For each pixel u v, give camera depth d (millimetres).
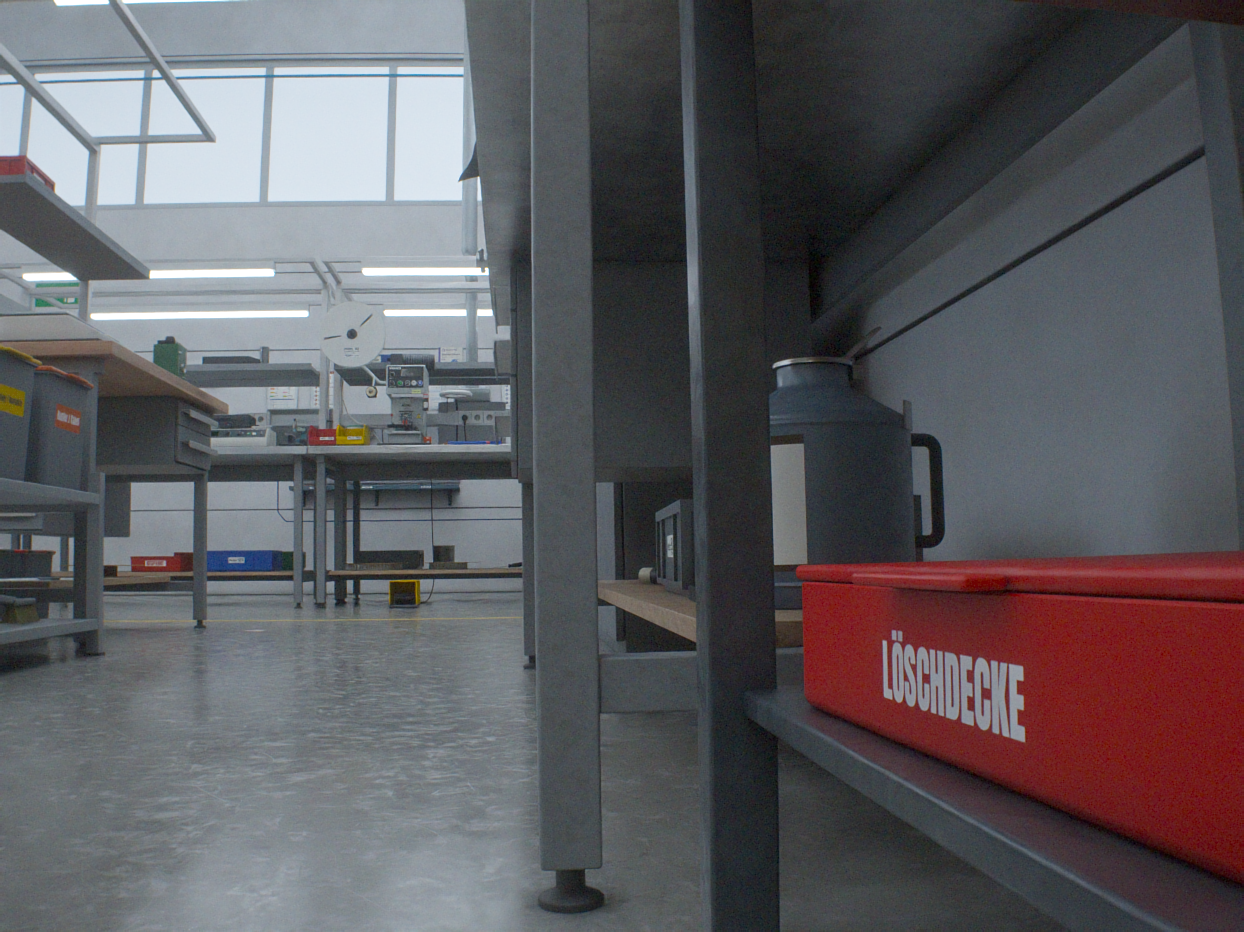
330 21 8768
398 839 952
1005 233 1558
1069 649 285
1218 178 884
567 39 807
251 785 1181
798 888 789
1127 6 703
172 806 1068
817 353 2583
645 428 2139
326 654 2908
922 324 1902
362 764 1315
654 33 1207
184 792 1136
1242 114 862
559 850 750
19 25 8501
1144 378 1201
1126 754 257
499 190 1734
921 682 385
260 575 6414
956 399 1756
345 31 8772
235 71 8698
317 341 8509
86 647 2830
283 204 8615
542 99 800
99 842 916
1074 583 283
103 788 1145
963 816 301
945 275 1791
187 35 8636
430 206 8702
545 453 775
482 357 8628
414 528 8447
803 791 1126
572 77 804
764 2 1136
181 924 708
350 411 8483
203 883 805
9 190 3107
